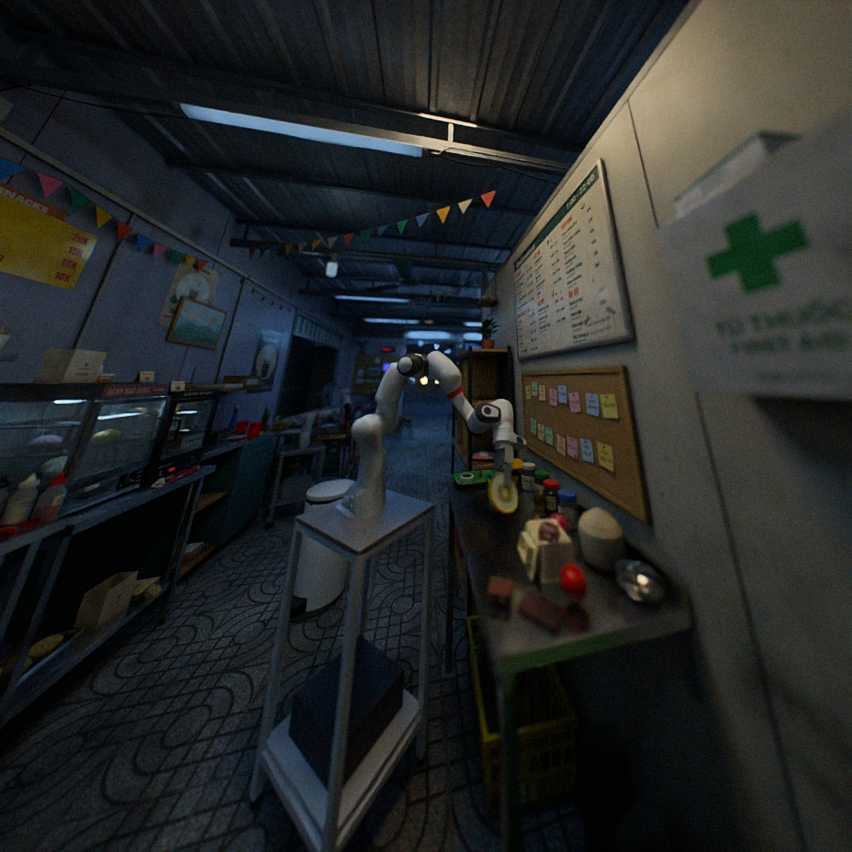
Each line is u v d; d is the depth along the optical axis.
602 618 0.581
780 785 0.445
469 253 3.464
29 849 0.752
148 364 1.855
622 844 0.569
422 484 3.327
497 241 3.146
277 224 2.701
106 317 1.594
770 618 0.469
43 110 1.290
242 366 2.834
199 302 2.228
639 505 0.734
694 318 0.500
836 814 0.387
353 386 6.783
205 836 0.771
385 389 1.170
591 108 1.562
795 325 0.364
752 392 0.407
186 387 1.711
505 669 0.498
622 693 0.775
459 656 1.266
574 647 0.531
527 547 0.771
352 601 0.803
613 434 0.852
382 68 1.336
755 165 0.437
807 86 0.460
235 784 0.870
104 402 1.153
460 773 0.891
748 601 0.500
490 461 1.680
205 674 1.196
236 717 1.043
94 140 1.490
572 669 1.010
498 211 2.458
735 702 0.511
